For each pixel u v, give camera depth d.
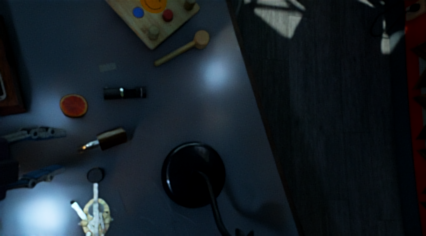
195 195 0.951
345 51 2.191
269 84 2.035
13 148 0.881
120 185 0.929
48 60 0.927
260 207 1.018
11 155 0.878
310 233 1.975
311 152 2.044
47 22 0.939
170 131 0.981
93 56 0.956
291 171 1.997
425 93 2.004
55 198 0.888
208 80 1.029
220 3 1.071
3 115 0.871
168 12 0.952
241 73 1.059
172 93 0.997
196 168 0.960
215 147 1.008
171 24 0.969
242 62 1.064
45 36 0.933
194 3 0.959
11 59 0.870
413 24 2.124
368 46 2.235
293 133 2.032
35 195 0.879
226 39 1.061
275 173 1.044
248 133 1.039
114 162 0.933
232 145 1.021
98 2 0.979
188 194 0.946
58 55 0.934
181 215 0.958
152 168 0.955
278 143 2.000
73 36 0.950
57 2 0.952
